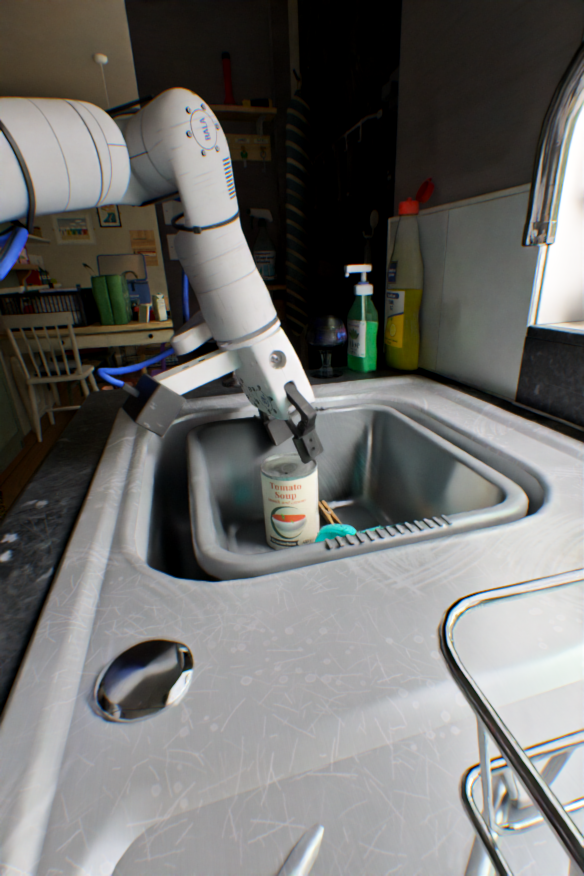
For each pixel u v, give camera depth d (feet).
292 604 0.832
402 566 0.924
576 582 0.451
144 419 1.358
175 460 1.931
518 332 1.827
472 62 1.902
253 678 0.685
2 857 0.468
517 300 1.808
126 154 1.079
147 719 0.628
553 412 1.696
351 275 4.161
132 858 0.496
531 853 0.487
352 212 3.576
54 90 10.992
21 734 0.591
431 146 2.266
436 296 2.367
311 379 2.448
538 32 1.569
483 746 0.347
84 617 0.809
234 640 0.757
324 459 2.085
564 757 0.506
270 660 0.715
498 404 1.897
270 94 4.991
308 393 1.601
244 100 4.734
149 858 0.495
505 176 1.811
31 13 7.758
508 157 1.782
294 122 4.530
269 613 0.813
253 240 5.504
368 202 3.608
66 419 11.598
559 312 1.771
